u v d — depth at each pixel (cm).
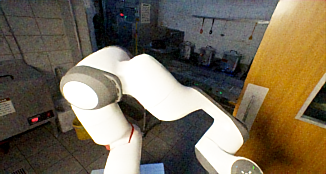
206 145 46.3
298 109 96.0
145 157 200.5
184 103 38.1
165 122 262.1
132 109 256.6
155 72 34.8
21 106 176.7
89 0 196.6
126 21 399.6
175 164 195.7
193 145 224.4
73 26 212.6
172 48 401.4
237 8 305.5
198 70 344.3
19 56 204.0
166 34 413.5
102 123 44.1
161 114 37.5
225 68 308.9
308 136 98.3
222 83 312.9
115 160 49.5
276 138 108.1
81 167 184.8
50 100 194.8
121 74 34.5
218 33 338.4
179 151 213.0
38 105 187.6
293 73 91.4
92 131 45.0
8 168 183.2
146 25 392.4
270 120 106.1
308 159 102.7
